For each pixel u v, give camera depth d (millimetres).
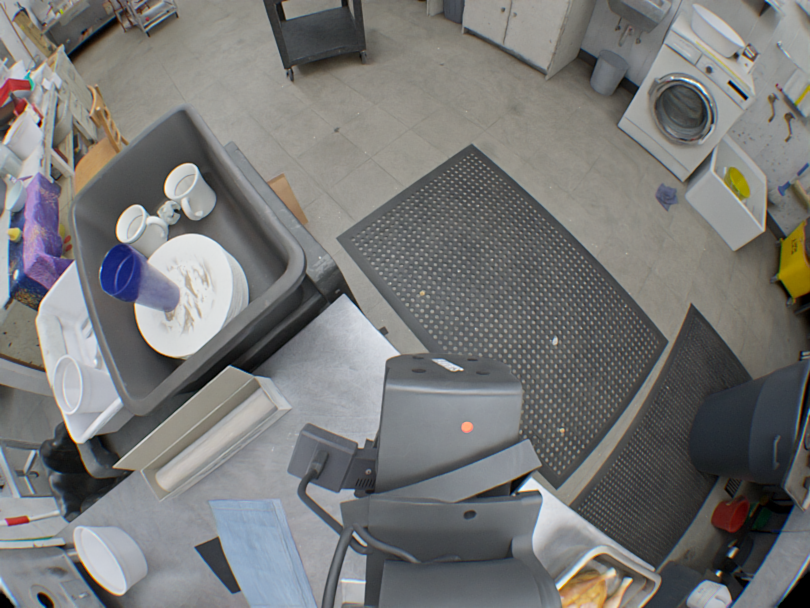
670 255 1444
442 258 1489
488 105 1951
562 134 1838
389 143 1820
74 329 538
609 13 1756
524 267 1455
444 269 1466
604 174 1697
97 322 387
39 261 700
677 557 631
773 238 1429
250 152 1839
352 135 1858
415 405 116
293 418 500
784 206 1265
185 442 439
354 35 2052
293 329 595
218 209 679
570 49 2020
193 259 547
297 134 1884
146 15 2898
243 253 633
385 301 1417
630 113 1717
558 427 1117
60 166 1198
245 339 493
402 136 1841
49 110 1178
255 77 2194
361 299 1423
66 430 510
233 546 364
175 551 340
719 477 811
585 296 1373
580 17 1751
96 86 1125
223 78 2231
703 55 1068
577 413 1135
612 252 1474
